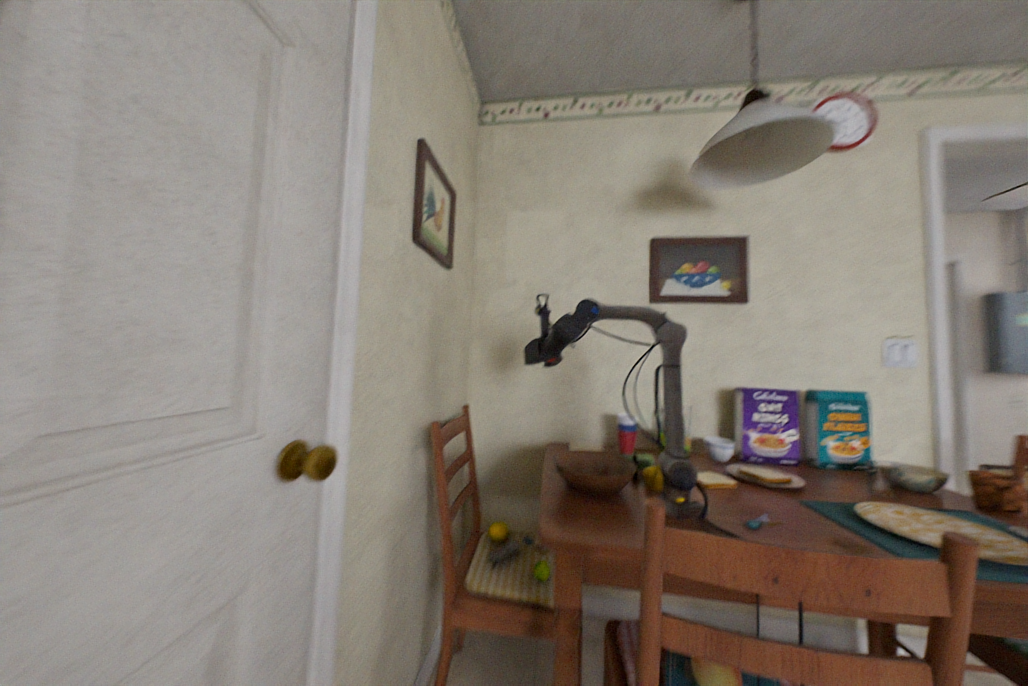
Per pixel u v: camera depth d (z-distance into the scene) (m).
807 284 1.377
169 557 0.348
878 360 1.324
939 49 1.292
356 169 0.634
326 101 0.562
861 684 0.400
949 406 1.273
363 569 0.714
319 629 0.567
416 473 0.980
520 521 1.472
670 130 1.495
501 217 1.576
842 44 1.285
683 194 1.469
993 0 1.116
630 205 1.497
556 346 0.963
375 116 0.711
